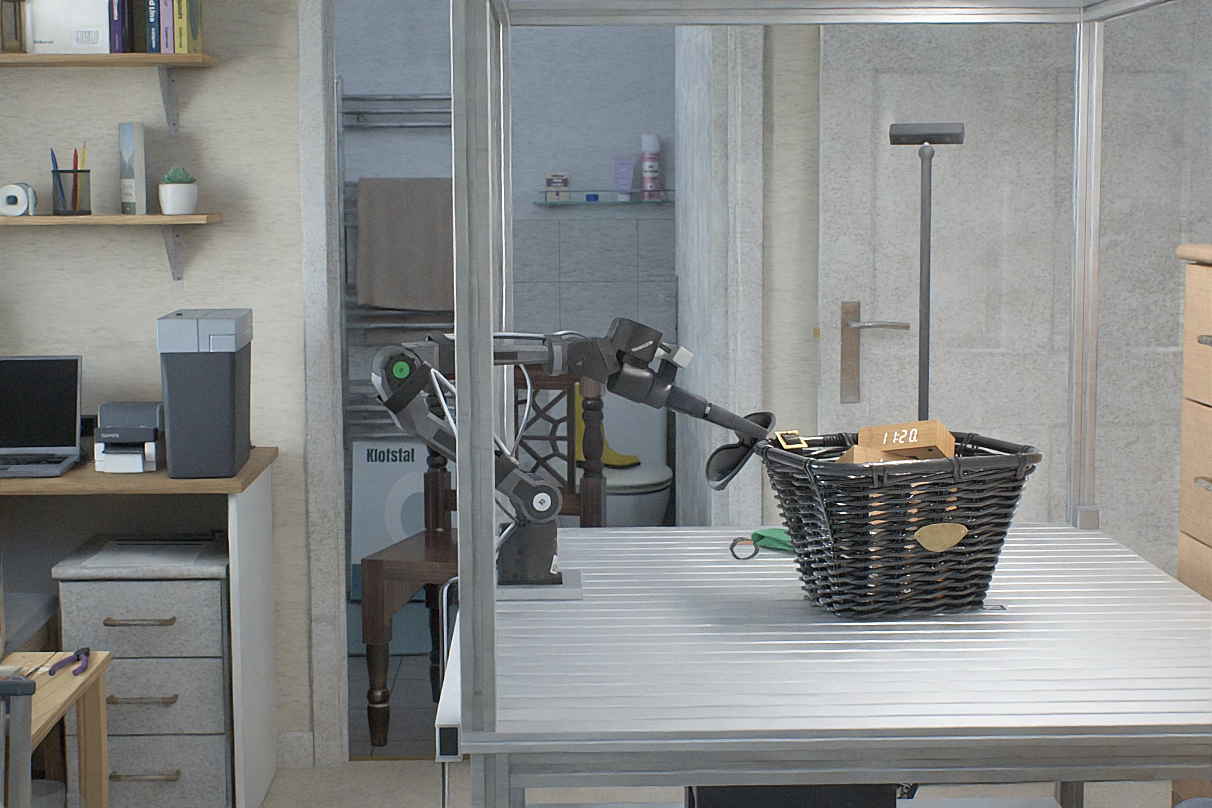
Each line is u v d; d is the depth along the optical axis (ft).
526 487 9.790
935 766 7.585
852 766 7.579
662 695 8.016
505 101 11.399
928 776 7.557
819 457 9.888
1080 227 11.552
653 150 21.196
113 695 13.720
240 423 13.776
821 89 14.282
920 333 11.583
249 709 13.938
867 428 9.769
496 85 11.417
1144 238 14.469
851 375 14.433
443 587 10.042
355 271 21.562
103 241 14.981
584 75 21.394
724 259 15.423
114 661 13.705
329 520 15.209
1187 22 14.304
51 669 11.451
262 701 14.551
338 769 15.350
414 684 17.904
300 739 15.387
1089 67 11.480
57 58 14.178
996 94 14.307
